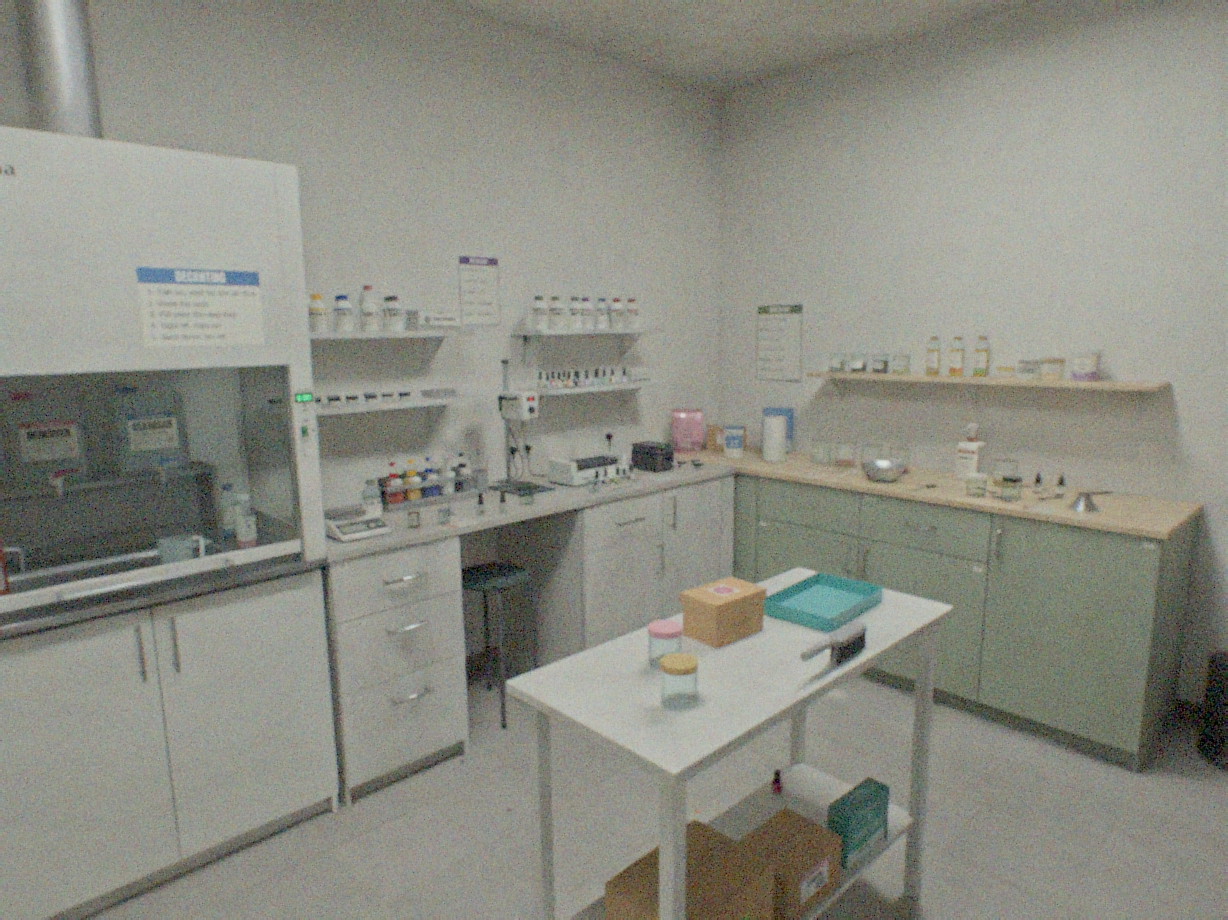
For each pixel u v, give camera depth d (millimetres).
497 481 3528
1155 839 2402
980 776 2747
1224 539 2951
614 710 1497
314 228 2889
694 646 1792
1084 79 3091
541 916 1697
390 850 2391
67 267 1857
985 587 3038
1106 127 3058
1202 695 3066
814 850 1805
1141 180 2997
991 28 3313
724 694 1557
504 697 3088
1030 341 3358
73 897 2058
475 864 2324
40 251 1818
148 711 2131
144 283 1971
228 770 2301
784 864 1759
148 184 1952
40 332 1836
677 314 4325
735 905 1569
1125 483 3166
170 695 2165
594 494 3253
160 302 2001
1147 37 2927
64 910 2099
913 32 3491
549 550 3353
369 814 2570
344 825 2515
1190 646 3074
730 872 1635
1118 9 2982
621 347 4036
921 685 2056
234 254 2110
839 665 1683
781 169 4143
